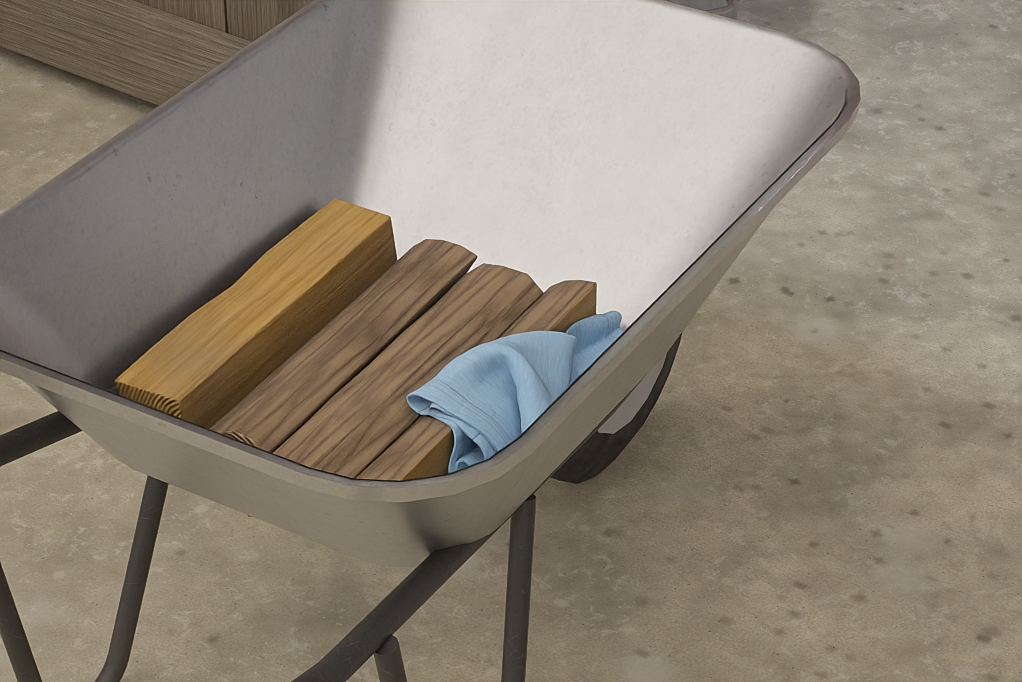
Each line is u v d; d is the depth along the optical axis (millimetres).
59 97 3595
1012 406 2992
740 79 2568
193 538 2773
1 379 3019
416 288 2467
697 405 2988
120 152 2381
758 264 3246
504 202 2607
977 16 3831
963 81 3659
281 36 2571
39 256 2293
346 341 2389
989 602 2695
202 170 2468
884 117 3569
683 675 2595
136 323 2387
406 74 2677
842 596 2701
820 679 2592
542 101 2633
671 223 2537
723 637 2644
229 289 2449
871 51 3733
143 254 2398
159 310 2412
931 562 2750
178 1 3434
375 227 2546
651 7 2630
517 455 1991
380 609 2039
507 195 2608
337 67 2636
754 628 2657
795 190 3400
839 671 2602
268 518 2203
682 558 2752
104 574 2720
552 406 2042
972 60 3713
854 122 3556
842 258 3260
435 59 2683
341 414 2271
